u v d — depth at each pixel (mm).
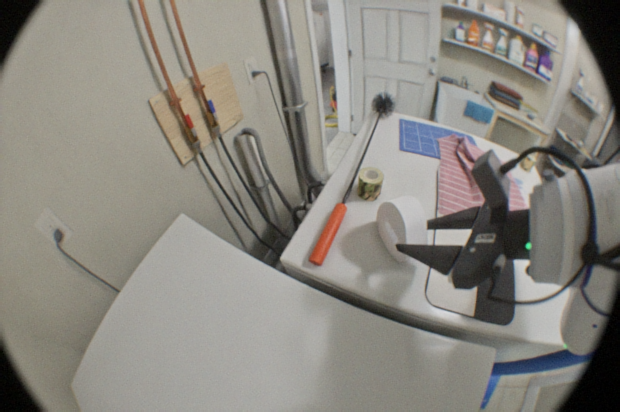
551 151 54
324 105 3184
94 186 336
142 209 502
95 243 360
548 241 60
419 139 505
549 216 62
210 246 368
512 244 103
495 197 112
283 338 241
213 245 369
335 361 209
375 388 172
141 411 134
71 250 282
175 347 233
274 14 590
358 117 2149
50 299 193
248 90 750
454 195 350
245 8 523
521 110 898
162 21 313
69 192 265
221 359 223
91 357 181
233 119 721
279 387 192
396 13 1061
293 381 197
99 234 371
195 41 446
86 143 283
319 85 1234
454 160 423
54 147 197
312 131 1392
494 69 924
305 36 923
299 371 206
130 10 209
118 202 418
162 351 226
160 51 366
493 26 627
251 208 1037
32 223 160
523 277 192
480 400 99
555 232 55
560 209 52
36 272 161
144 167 474
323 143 1589
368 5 1114
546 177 67
